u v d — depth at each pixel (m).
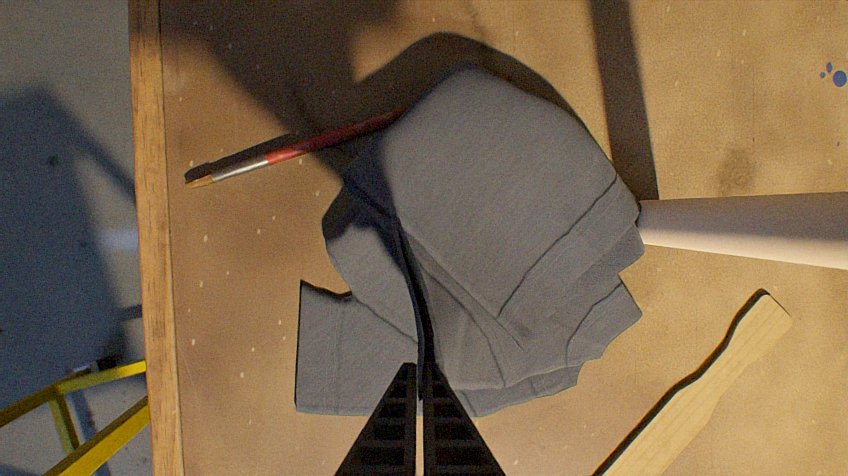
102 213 1.105
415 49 0.253
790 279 0.273
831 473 0.280
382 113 0.253
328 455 0.258
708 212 0.193
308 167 0.251
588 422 0.268
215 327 0.251
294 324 0.254
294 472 0.257
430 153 0.225
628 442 0.268
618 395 0.268
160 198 0.246
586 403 0.267
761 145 0.269
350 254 0.239
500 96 0.228
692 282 0.269
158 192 0.246
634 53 0.261
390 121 0.246
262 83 0.248
